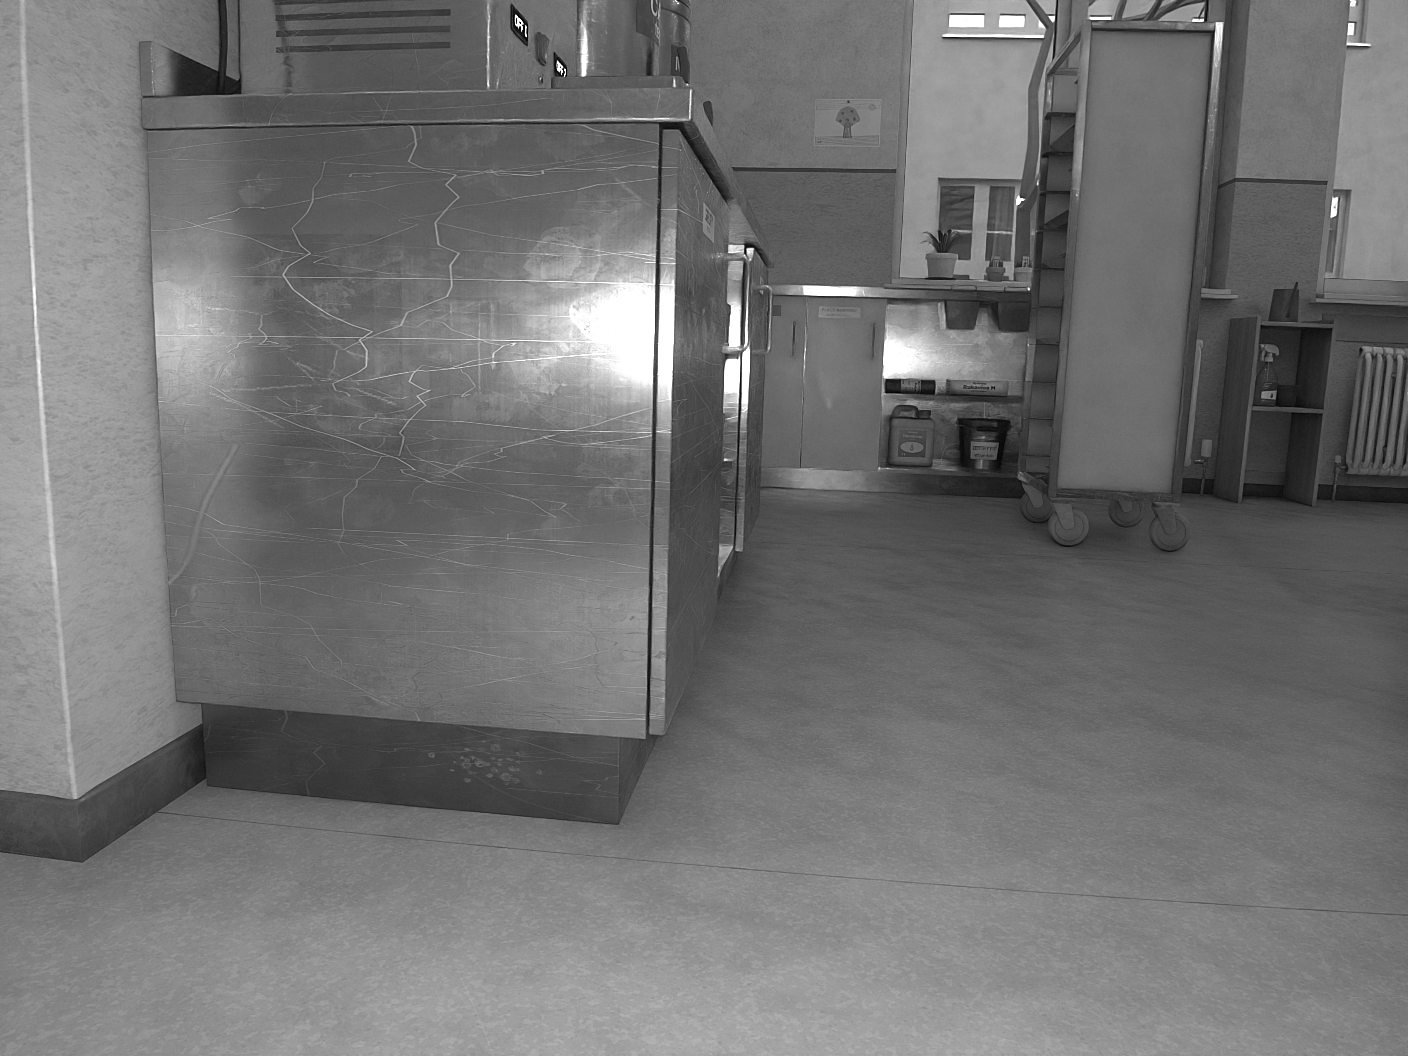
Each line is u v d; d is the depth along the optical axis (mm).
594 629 1132
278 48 1163
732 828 1197
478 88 1144
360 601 1161
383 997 857
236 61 1273
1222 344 4521
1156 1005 872
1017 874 1102
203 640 1194
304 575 1164
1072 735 1528
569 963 918
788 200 4651
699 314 1269
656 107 1028
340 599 1164
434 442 1119
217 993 851
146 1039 787
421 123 1062
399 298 1097
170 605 1192
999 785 1339
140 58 1084
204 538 1173
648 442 1090
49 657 1025
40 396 979
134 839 1113
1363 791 1335
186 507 1169
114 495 1096
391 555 1147
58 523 1009
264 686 1194
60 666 1024
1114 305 3010
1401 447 4373
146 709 1167
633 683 1137
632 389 1083
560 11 1402
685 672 1306
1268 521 3824
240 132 1089
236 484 1156
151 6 1102
